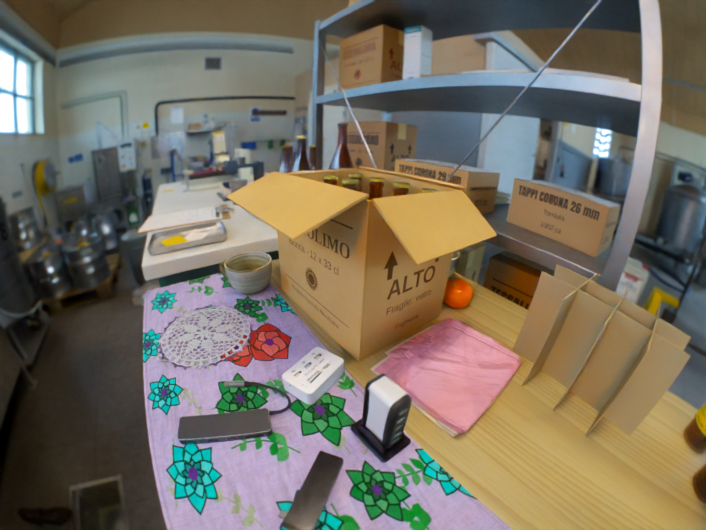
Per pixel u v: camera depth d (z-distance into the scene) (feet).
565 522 0.560
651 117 0.849
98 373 4.002
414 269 1.344
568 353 1.116
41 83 6.005
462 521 0.650
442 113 8.112
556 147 10.650
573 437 0.870
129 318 5.679
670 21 5.712
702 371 3.693
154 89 11.063
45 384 3.330
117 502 2.491
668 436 0.701
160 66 10.652
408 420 1.044
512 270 2.262
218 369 1.229
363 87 2.711
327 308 1.465
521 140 7.800
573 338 1.087
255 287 1.786
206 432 0.880
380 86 2.509
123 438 3.015
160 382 1.096
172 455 0.792
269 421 0.968
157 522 2.097
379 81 2.959
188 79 11.906
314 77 3.413
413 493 0.759
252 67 13.605
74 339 4.650
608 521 0.499
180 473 0.736
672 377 0.638
